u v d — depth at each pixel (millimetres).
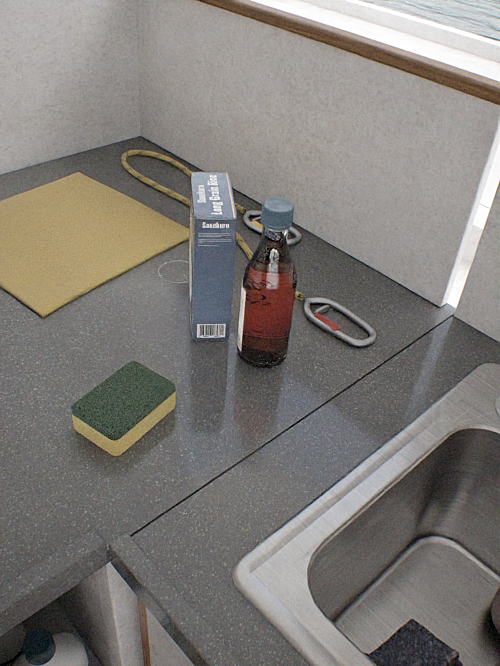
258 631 503
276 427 674
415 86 753
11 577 523
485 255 775
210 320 753
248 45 927
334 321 822
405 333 813
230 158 1060
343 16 1960
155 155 1157
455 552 786
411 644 609
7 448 627
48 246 905
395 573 758
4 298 812
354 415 695
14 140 1065
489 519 744
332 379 738
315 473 631
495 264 769
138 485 605
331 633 504
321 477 627
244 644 495
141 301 827
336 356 769
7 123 1041
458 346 800
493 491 725
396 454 653
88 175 1091
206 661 470
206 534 569
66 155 1150
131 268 880
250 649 492
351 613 716
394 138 805
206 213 675
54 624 918
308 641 496
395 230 863
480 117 708
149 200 1037
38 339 756
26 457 621
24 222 952
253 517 586
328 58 831
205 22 974
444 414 702
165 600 503
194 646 477
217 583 533
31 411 667
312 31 822
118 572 552
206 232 676
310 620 511
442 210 795
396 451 656
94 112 1144
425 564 770
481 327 821
